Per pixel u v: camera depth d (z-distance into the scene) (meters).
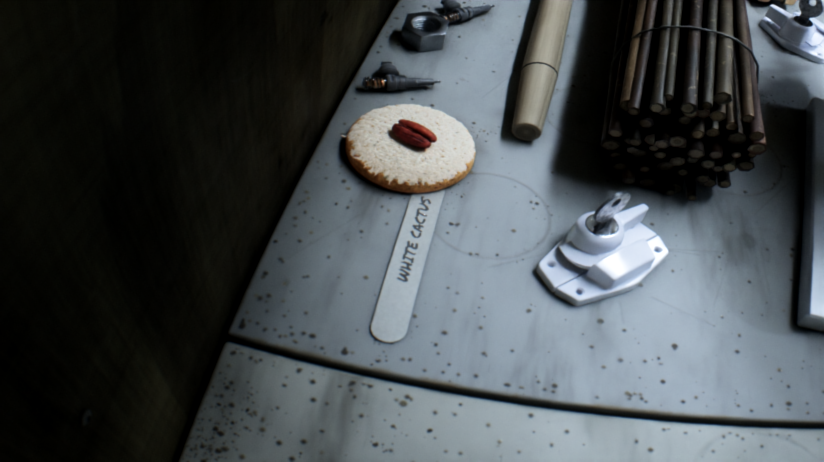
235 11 0.238
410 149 0.401
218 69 0.234
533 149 0.449
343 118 0.423
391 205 0.377
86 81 0.147
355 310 0.312
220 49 0.232
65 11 0.132
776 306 0.384
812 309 0.369
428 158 0.399
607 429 0.295
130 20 0.164
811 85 0.599
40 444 0.119
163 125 0.196
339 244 0.343
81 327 0.150
